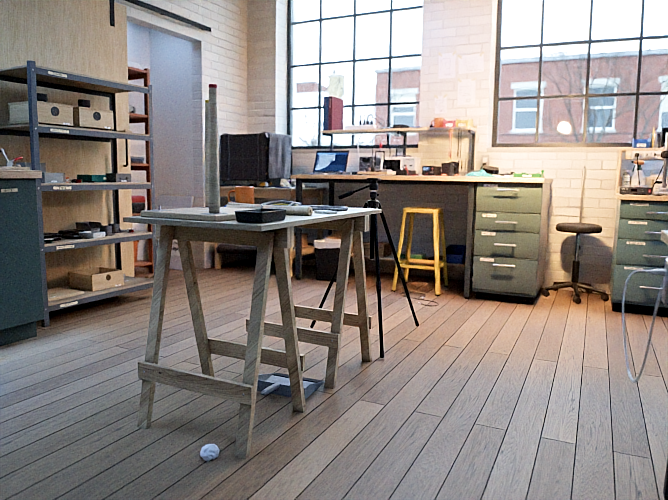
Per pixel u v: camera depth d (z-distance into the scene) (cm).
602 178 405.6
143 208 460.2
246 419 165.1
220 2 492.0
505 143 454.7
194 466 159.1
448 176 382.3
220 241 180.0
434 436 180.5
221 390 167.9
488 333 303.2
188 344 275.7
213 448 163.3
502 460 164.9
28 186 266.2
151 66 503.3
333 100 469.8
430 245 473.8
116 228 364.5
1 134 307.0
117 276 353.9
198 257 504.4
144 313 335.9
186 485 149.0
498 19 444.9
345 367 246.0
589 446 173.5
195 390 172.7
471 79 440.5
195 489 147.2
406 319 331.6
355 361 254.3
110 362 246.6
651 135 377.9
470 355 264.8
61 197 352.0
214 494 145.0
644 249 339.9
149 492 145.0
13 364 240.4
